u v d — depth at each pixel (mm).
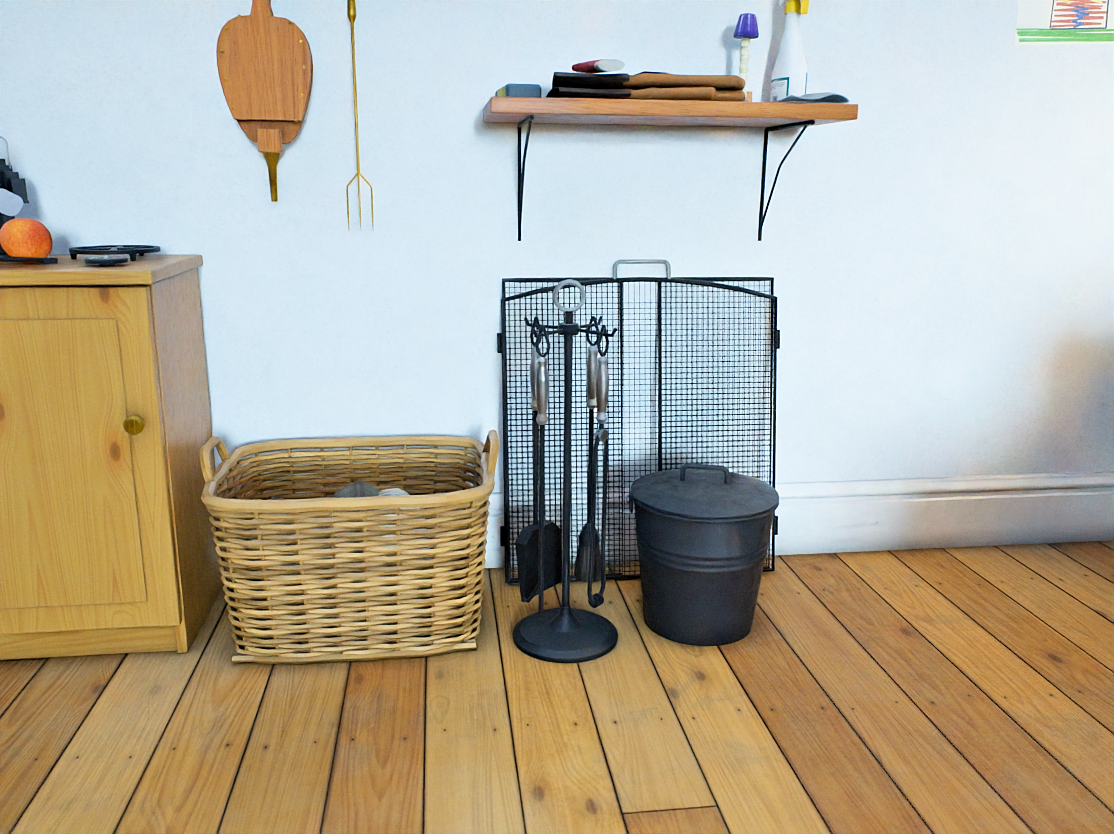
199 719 1382
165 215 1700
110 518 1478
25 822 1158
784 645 1619
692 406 1864
